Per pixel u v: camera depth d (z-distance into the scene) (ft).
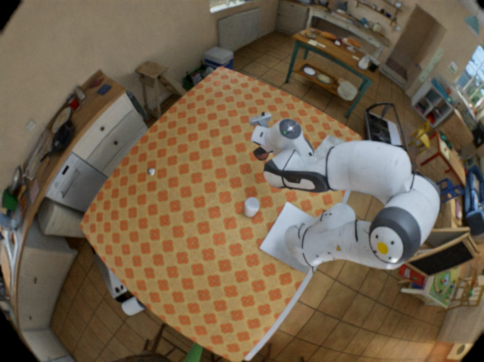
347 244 1.210
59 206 3.058
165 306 2.192
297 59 8.698
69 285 3.439
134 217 2.774
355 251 1.113
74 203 3.415
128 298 3.722
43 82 1.925
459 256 1.801
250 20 7.391
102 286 3.823
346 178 1.064
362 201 5.529
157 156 3.280
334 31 9.098
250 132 3.578
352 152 1.018
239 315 2.235
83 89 3.386
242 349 1.944
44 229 2.483
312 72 7.059
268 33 10.062
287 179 1.526
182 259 2.566
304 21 8.434
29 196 1.998
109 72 3.934
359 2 5.741
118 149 4.289
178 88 5.724
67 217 3.358
